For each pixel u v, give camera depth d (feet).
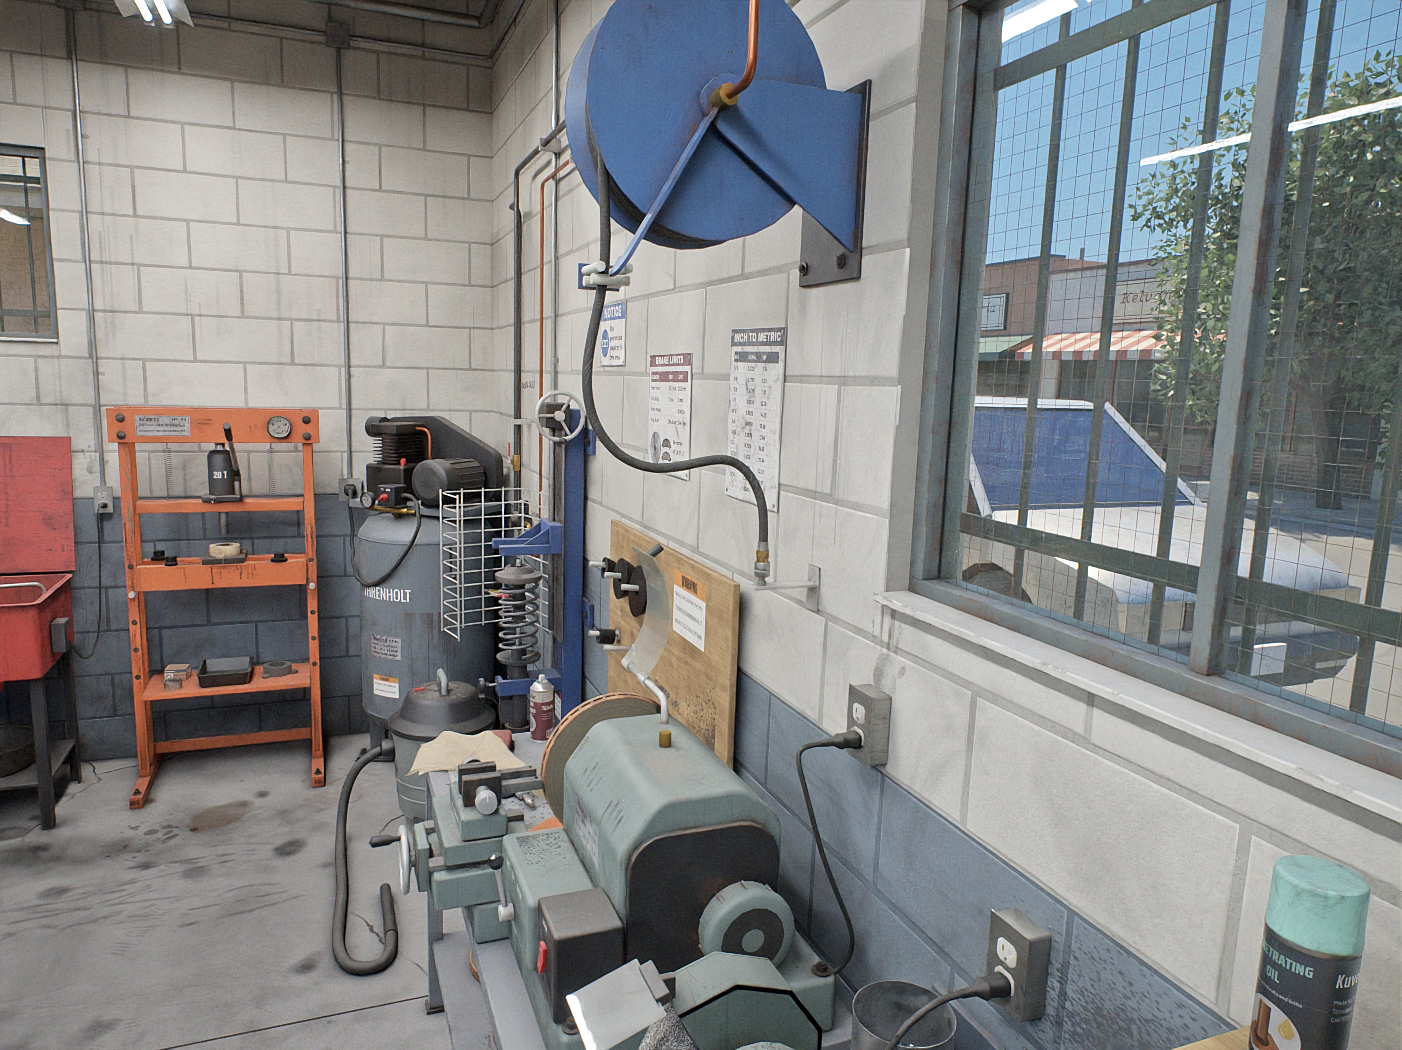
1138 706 3.260
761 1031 3.447
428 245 14.874
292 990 9.195
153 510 13.008
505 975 5.372
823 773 5.506
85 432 13.593
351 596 15.289
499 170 14.481
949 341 4.624
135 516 13.250
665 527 7.925
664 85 4.545
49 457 13.203
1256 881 2.940
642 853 4.576
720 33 4.604
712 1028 3.366
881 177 4.758
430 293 14.996
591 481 10.059
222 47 13.461
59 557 13.268
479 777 5.680
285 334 14.335
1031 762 3.868
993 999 3.942
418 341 15.045
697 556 7.267
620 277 4.735
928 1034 4.136
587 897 4.761
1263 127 3.056
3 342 13.071
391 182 14.536
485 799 5.511
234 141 13.694
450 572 11.420
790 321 5.717
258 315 14.160
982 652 4.136
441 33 14.461
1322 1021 2.354
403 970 9.552
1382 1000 2.595
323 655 15.276
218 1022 8.718
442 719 11.943
